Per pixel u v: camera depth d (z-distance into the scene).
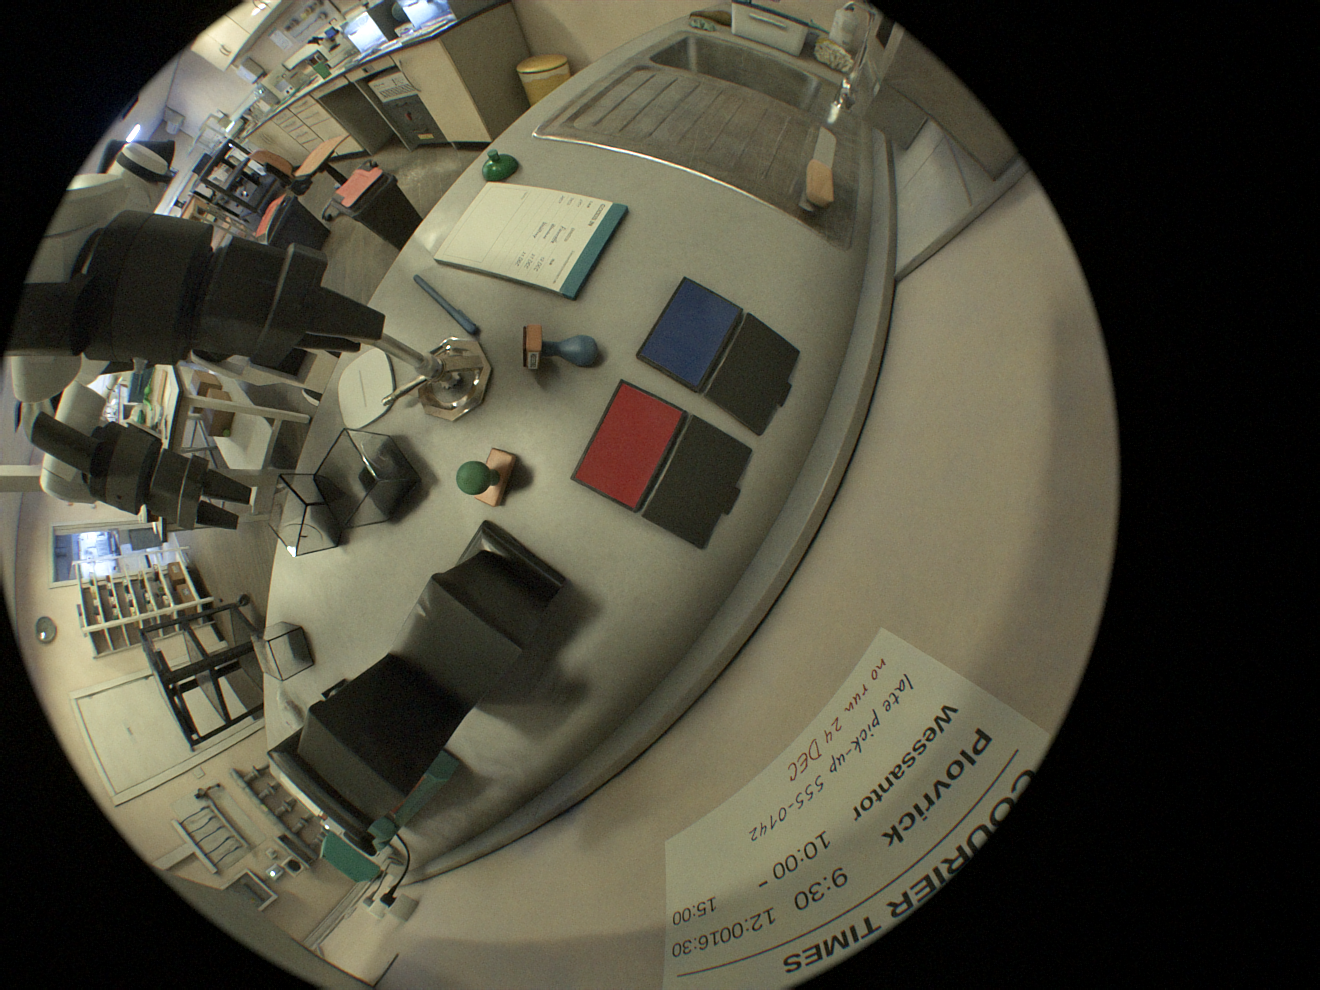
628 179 0.302
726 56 0.273
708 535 0.284
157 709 0.792
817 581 0.190
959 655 0.050
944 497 0.098
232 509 1.810
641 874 0.109
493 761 0.338
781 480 0.273
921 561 0.101
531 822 0.270
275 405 1.650
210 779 0.749
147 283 0.050
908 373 0.158
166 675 0.697
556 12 0.477
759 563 0.260
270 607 0.438
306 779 0.133
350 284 1.512
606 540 0.310
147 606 1.254
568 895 0.124
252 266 0.099
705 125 0.277
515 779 0.332
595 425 0.312
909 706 0.062
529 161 0.330
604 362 0.311
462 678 0.217
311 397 0.694
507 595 0.263
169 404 0.742
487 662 0.212
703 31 0.239
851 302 0.246
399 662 0.228
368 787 0.131
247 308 0.104
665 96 0.286
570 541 0.317
